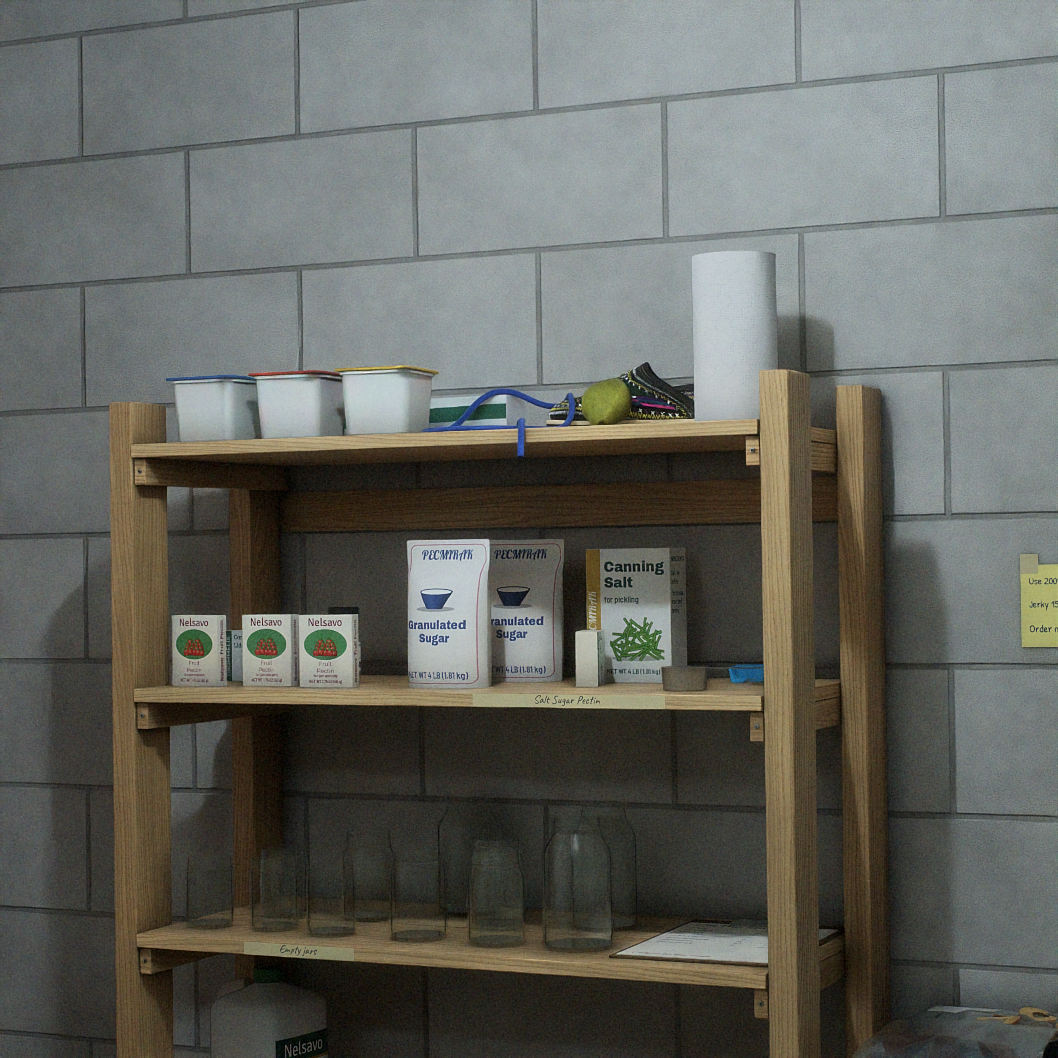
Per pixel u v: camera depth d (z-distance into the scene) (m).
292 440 3.169
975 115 3.192
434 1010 3.527
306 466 3.629
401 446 3.099
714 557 3.345
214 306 3.702
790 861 2.872
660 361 3.383
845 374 3.266
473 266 3.510
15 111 3.867
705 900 3.347
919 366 3.222
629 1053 3.394
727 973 2.901
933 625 3.210
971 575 3.189
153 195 3.752
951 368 3.203
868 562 3.170
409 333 3.555
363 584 3.585
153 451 3.263
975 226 3.190
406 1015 3.547
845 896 3.163
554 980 3.445
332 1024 3.601
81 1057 3.796
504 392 3.336
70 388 3.816
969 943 3.186
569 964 2.991
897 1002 3.227
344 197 3.604
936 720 3.207
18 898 3.851
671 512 3.369
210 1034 3.367
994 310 3.179
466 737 3.509
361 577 3.586
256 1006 3.318
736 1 3.338
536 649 3.299
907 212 3.231
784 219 3.305
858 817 3.156
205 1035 3.697
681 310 3.370
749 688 3.055
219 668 3.291
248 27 3.680
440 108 3.536
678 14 3.375
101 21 3.797
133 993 3.275
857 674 3.159
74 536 3.811
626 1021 3.396
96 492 3.793
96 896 3.786
